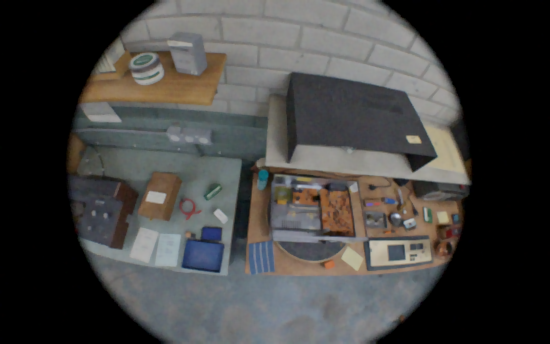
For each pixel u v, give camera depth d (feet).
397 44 1.469
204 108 2.395
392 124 1.606
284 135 1.849
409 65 1.640
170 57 1.589
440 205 3.447
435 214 3.332
